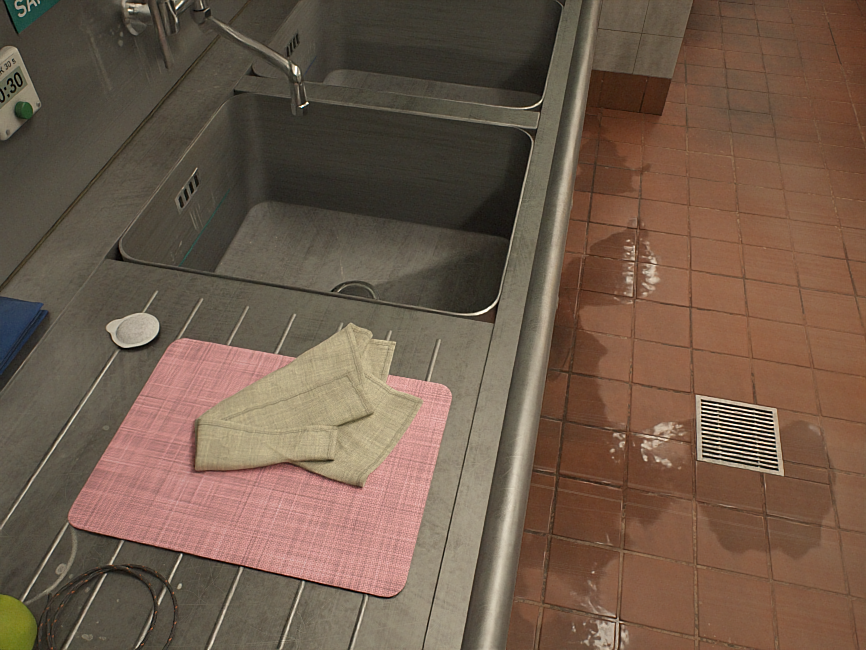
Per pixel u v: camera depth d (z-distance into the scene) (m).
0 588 0.666
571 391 1.903
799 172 2.542
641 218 2.367
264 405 0.789
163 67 1.190
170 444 0.765
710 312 2.094
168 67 0.897
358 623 0.647
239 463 0.735
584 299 2.123
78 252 0.959
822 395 1.901
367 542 0.695
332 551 0.689
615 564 1.591
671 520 1.661
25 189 0.928
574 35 1.367
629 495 1.703
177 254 1.132
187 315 0.892
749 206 2.413
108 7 1.028
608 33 2.588
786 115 2.782
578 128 1.150
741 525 1.655
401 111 1.193
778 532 1.645
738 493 1.709
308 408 0.786
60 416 0.792
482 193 1.271
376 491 0.731
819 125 2.737
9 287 0.915
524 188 1.059
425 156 1.241
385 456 0.755
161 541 0.694
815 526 1.657
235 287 0.925
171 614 0.652
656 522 1.658
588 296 2.132
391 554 0.687
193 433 0.775
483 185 1.259
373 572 0.676
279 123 1.256
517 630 1.496
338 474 0.733
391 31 1.595
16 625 0.595
